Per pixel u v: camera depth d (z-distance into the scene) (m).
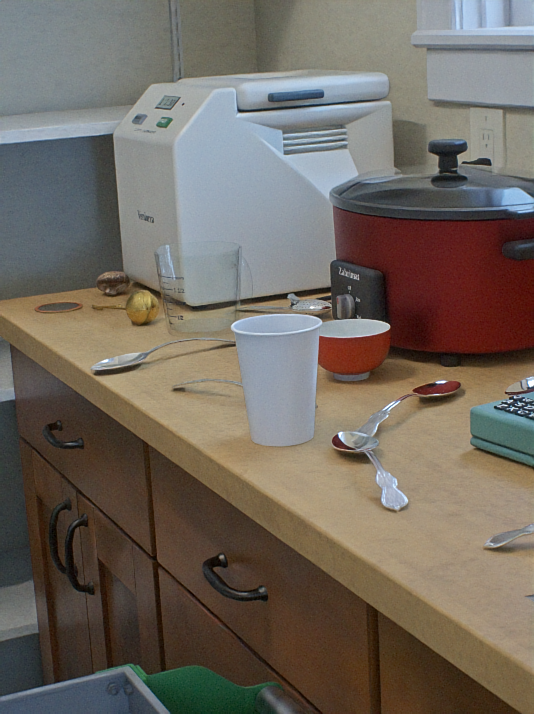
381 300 1.608
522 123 1.851
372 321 1.589
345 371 1.535
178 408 1.483
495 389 1.489
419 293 1.576
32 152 2.428
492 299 1.549
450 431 1.355
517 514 1.130
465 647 0.939
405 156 2.137
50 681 2.201
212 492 1.420
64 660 2.130
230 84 1.941
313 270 2.004
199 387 1.560
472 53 1.905
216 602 1.458
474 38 1.868
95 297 2.085
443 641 0.965
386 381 1.543
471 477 1.223
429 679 1.058
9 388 2.134
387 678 1.122
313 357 1.327
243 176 1.931
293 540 1.174
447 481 1.216
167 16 2.480
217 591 1.450
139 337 1.815
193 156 1.895
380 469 1.202
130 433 1.637
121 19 2.447
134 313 1.904
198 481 1.453
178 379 1.599
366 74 1.988
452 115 2.001
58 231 2.475
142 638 1.716
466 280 1.547
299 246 1.988
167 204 1.931
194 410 1.472
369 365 1.532
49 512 2.077
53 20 2.398
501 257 1.537
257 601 1.353
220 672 1.478
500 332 1.560
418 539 1.089
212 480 1.326
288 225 1.974
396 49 2.114
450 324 1.567
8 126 2.133
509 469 1.238
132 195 2.057
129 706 1.206
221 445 1.350
